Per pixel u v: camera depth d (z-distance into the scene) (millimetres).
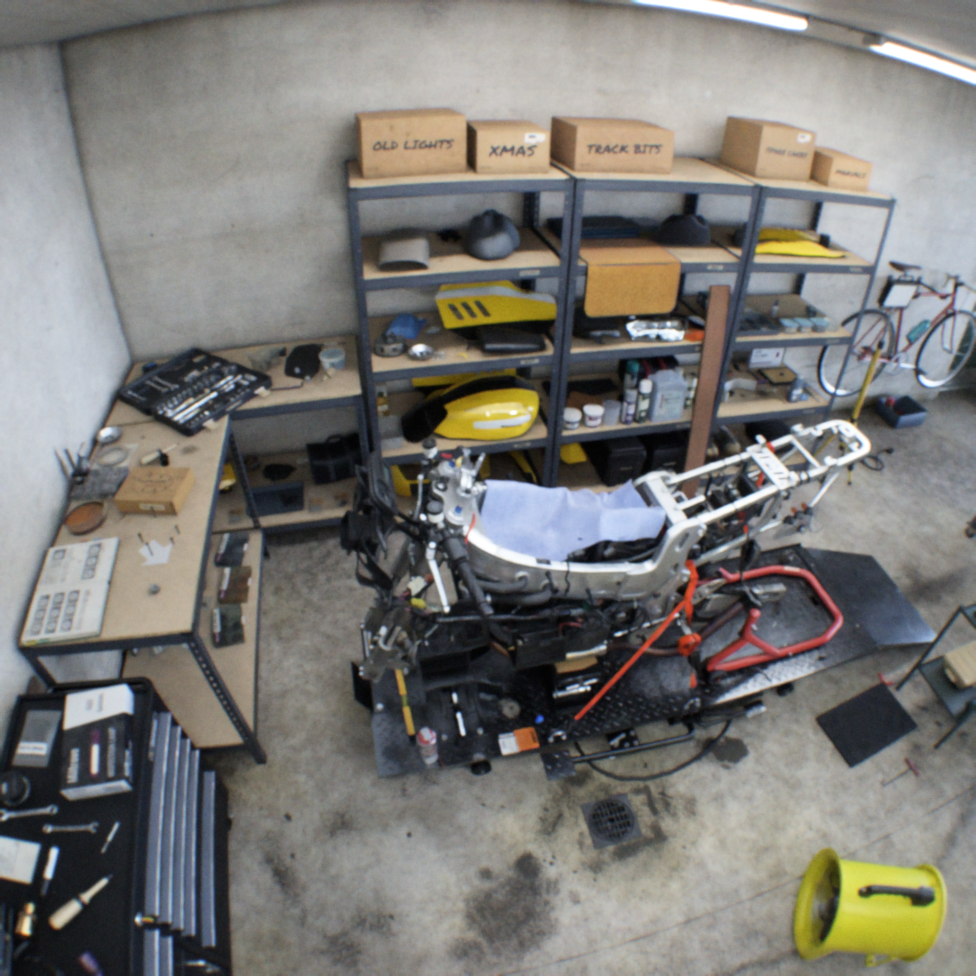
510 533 1959
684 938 1737
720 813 2106
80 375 2323
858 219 3396
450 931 1777
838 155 2685
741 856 1962
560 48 2510
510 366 2834
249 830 2018
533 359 2839
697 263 2703
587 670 2168
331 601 2926
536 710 2252
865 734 2305
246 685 2322
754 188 2515
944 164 3241
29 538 1785
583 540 1874
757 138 2560
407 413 3299
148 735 1443
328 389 2742
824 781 2174
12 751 1339
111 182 2403
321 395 2701
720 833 2041
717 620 2109
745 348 3070
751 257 2737
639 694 2304
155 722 1512
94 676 2085
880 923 1419
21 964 910
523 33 2437
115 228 2537
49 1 960
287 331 3099
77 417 2268
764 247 2885
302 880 1888
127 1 1290
